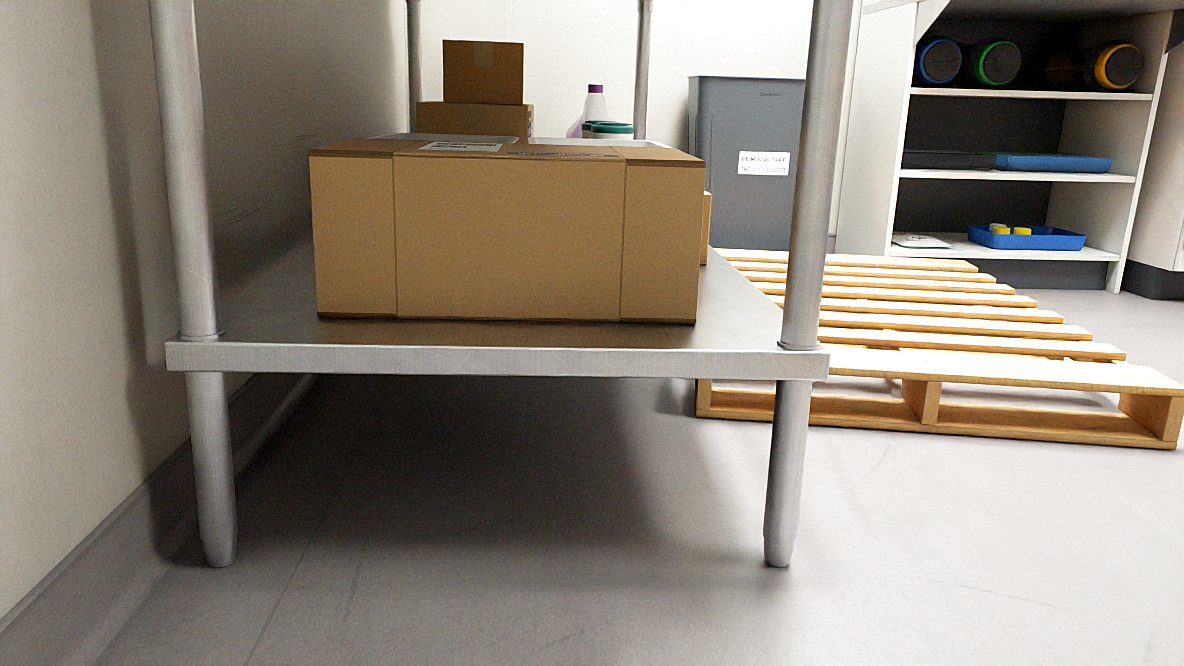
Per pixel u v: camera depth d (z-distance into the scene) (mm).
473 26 2867
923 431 1511
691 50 2923
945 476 1343
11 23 745
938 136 3003
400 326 1023
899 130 2566
